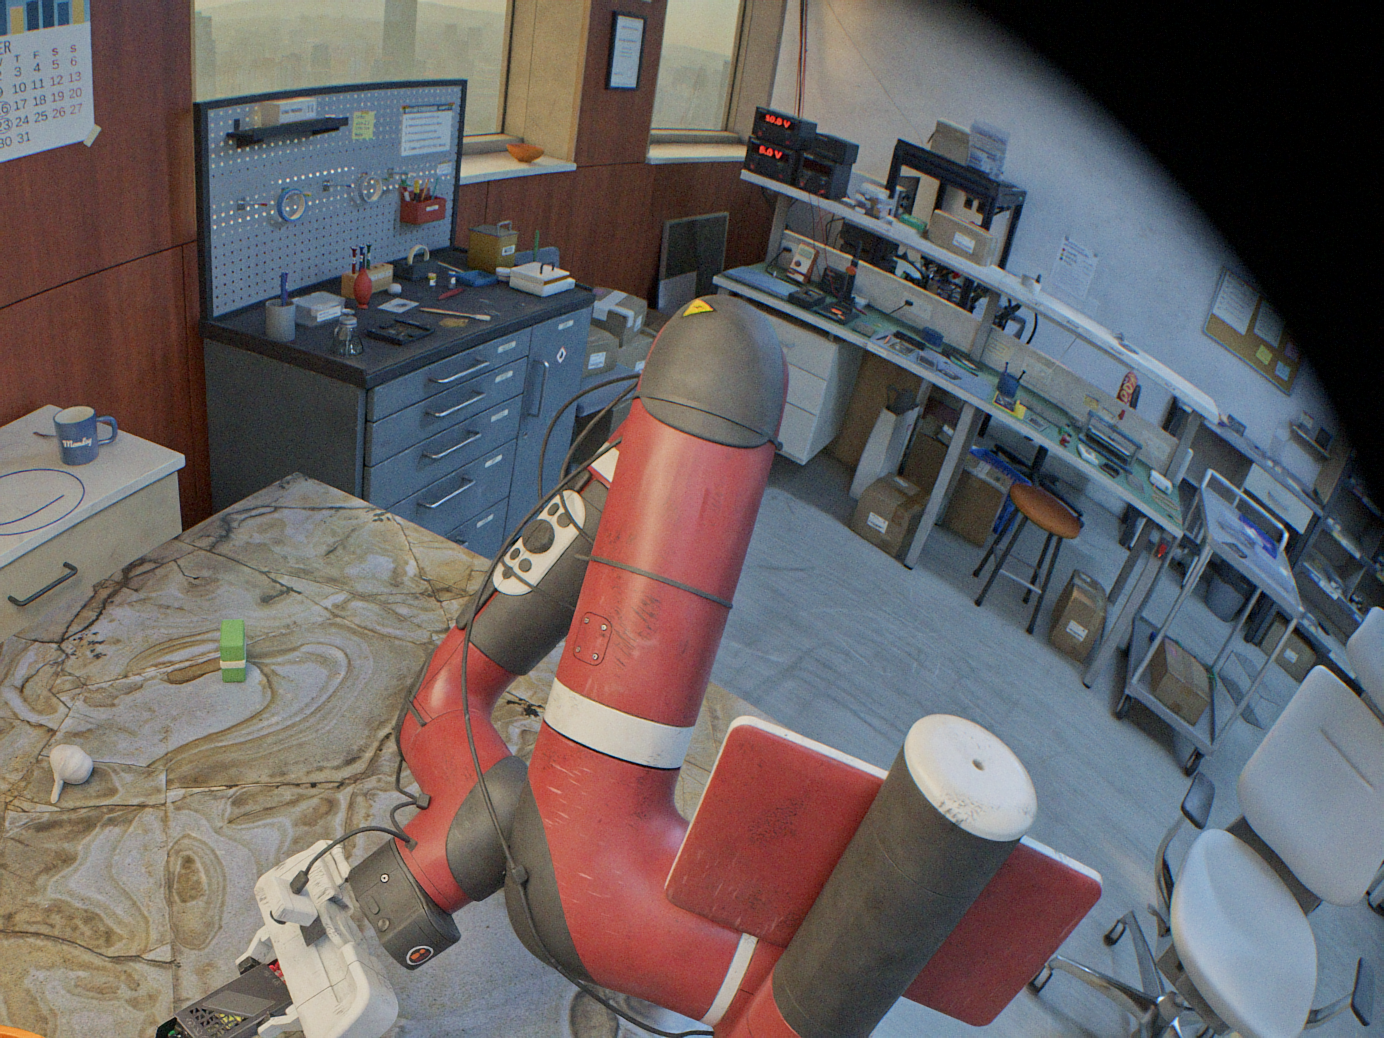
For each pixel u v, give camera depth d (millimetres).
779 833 546
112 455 1643
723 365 547
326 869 913
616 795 666
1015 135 2708
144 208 1640
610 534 621
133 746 1272
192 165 1639
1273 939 1466
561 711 673
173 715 1306
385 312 1997
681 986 688
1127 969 2070
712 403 556
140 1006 1056
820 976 552
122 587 1472
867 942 507
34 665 1365
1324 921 2217
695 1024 1061
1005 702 2647
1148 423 2312
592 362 2627
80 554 1610
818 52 3064
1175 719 2467
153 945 1100
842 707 2551
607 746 655
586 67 2226
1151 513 2167
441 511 2293
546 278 2087
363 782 1245
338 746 1279
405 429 1977
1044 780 2454
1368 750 1217
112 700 1322
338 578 1491
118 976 1076
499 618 822
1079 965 1919
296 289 2047
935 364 2520
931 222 2318
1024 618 2958
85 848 1175
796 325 2723
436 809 828
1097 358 3259
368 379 1776
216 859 1170
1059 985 2036
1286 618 3107
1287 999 1388
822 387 2795
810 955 557
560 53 2213
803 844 543
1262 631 3144
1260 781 1443
